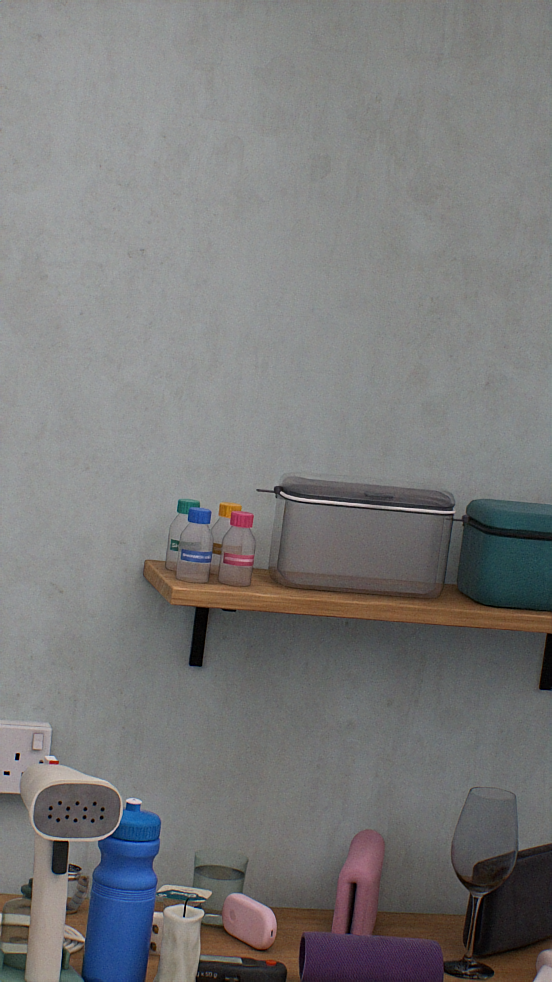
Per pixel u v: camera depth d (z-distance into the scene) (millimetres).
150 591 3139
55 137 3022
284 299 3121
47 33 2999
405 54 3109
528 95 3155
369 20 3091
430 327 3172
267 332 3123
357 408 3166
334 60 3089
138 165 3051
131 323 3080
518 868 3114
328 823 3245
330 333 3142
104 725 3152
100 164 3040
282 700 3203
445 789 3277
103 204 3049
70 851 3168
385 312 3155
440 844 3287
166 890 3073
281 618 3186
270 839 3229
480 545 3097
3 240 3027
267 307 3118
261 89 3073
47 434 3077
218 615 3165
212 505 3141
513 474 3230
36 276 3043
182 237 3078
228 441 3133
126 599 3134
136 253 3068
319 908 3261
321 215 3116
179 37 3038
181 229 3077
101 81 3024
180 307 3092
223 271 3097
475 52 3130
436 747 3264
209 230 3085
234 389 3124
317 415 3155
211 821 3206
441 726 3261
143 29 3026
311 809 3236
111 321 3074
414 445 3192
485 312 3187
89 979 2823
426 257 3157
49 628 3116
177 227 3075
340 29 3084
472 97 3138
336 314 3140
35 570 3100
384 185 3129
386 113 3115
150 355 3092
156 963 2948
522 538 3080
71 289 3056
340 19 3082
